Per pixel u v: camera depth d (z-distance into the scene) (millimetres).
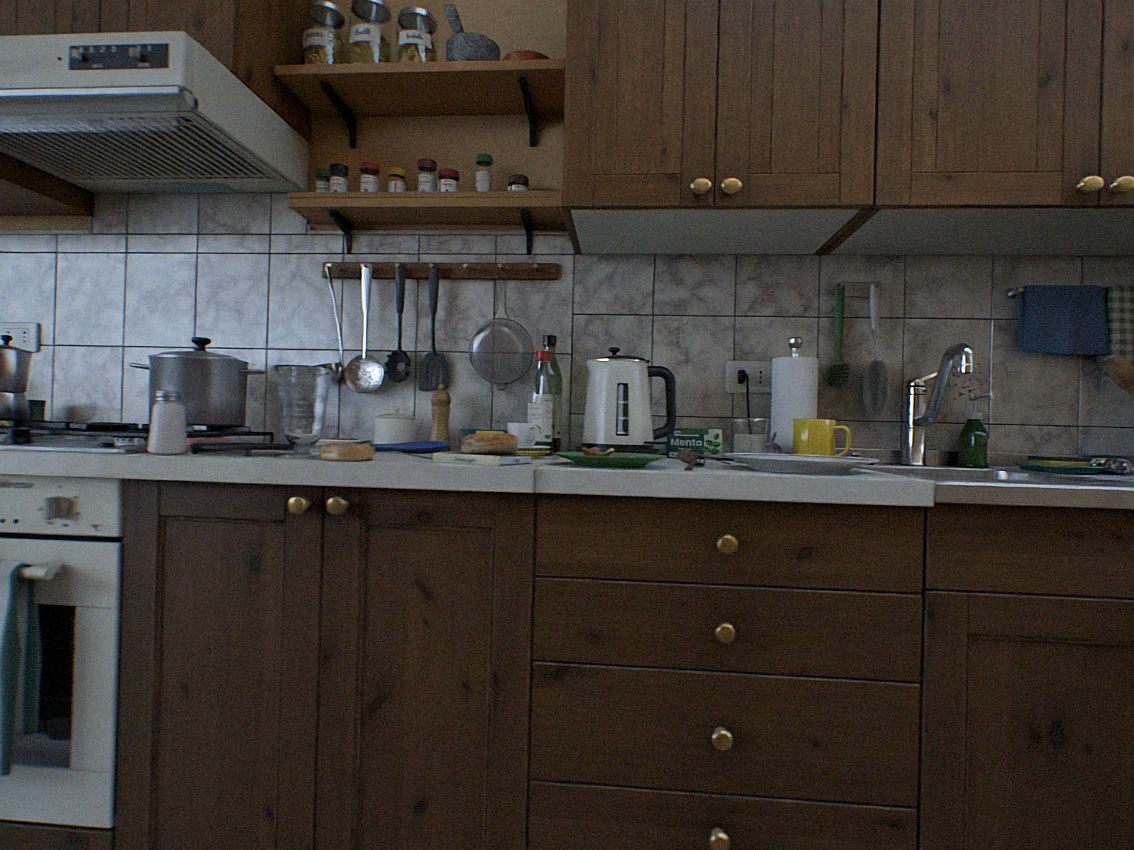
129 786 1051
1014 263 1484
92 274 1676
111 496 1052
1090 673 937
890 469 1395
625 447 1291
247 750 1041
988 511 944
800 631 966
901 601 954
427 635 1017
